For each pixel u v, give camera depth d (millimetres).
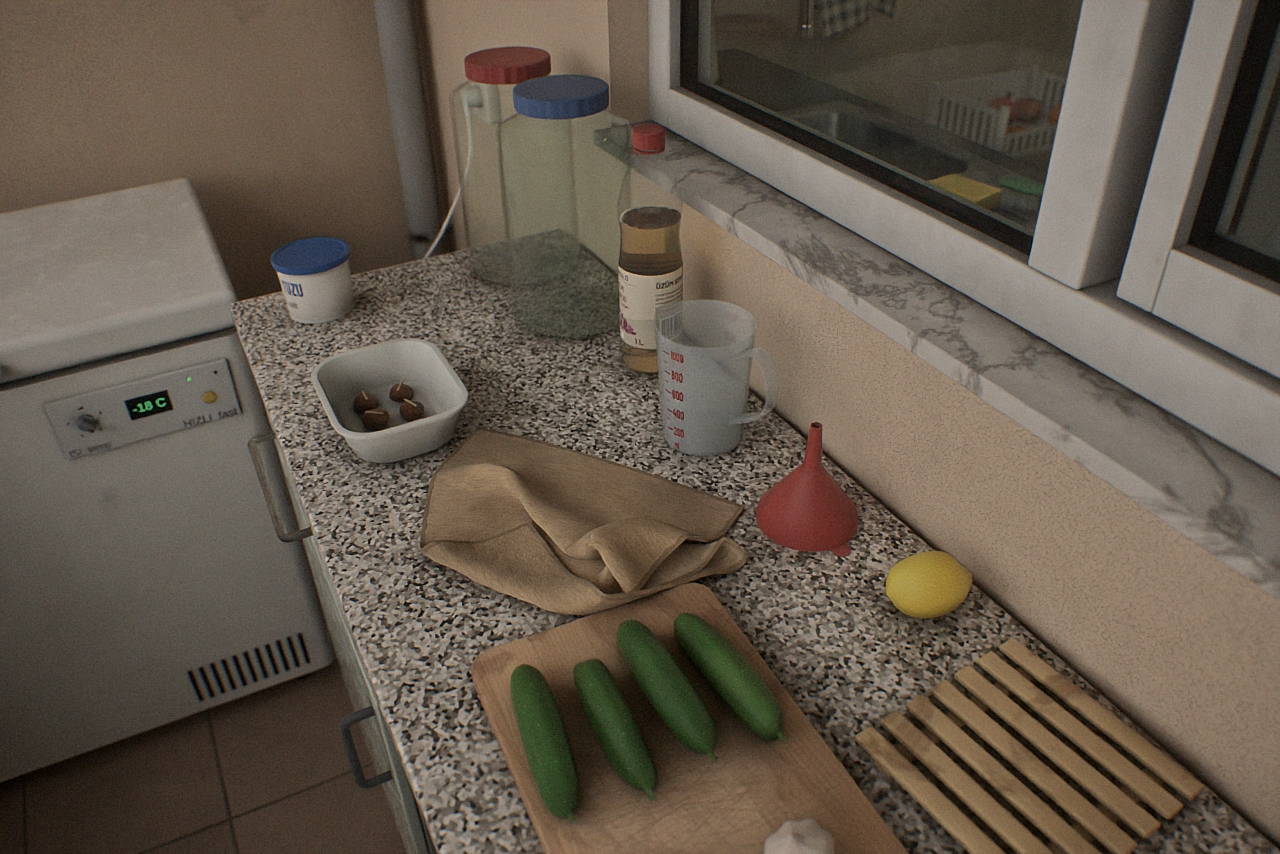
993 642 821
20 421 1373
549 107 1109
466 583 894
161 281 1457
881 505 974
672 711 713
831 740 743
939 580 817
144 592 1608
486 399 1148
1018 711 746
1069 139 734
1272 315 643
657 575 887
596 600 838
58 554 1502
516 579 876
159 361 1427
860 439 1000
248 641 1760
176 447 1508
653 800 685
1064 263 772
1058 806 690
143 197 1752
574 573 897
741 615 854
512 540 930
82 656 1613
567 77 1186
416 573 906
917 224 914
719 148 1190
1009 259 825
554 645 808
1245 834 664
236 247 2041
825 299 986
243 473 1586
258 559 1682
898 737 732
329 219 2105
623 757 689
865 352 951
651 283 1111
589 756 717
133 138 1841
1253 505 635
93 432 1407
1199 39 633
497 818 693
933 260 909
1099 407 735
